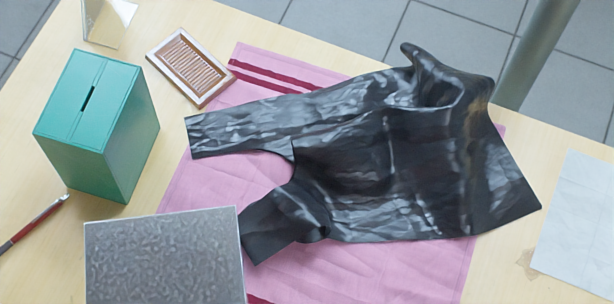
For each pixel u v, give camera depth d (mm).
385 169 956
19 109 1008
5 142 988
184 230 779
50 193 960
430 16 2180
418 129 943
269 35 1060
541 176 978
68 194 952
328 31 2155
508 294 915
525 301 912
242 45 1052
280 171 976
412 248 936
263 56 1045
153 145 989
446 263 929
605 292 916
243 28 1064
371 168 943
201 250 771
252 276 919
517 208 956
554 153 992
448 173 936
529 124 1009
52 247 931
